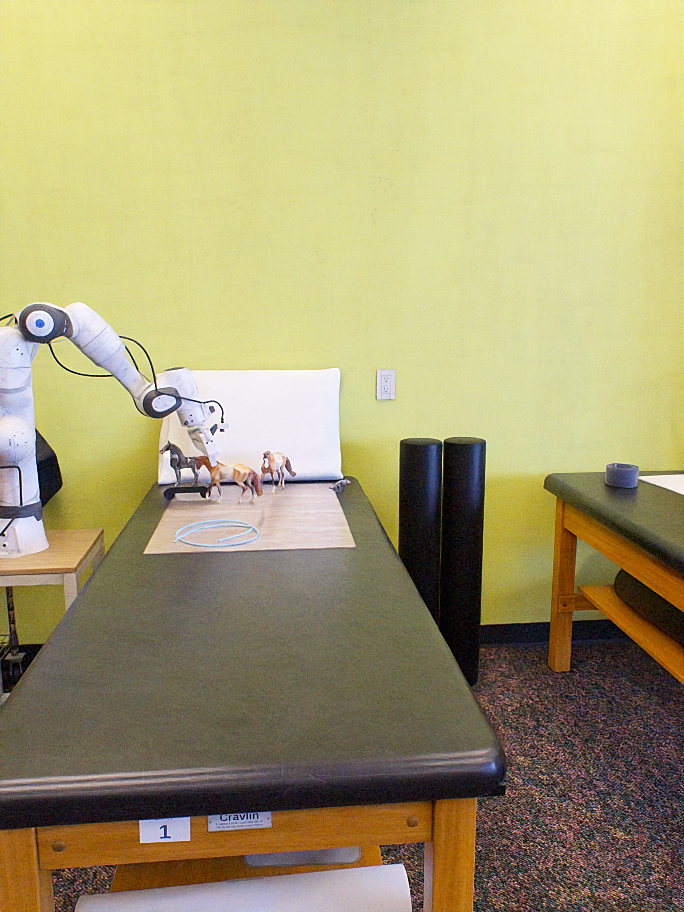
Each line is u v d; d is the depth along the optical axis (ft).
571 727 8.280
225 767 3.313
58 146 8.609
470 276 9.359
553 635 9.519
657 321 9.710
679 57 9.143
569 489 8.706
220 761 3.350
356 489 8.595
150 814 3.229
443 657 4.370
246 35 8.603
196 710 3.766
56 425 9.166
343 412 9.502
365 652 4.413
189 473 8.746
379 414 9.554
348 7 8.661
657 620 8.013
